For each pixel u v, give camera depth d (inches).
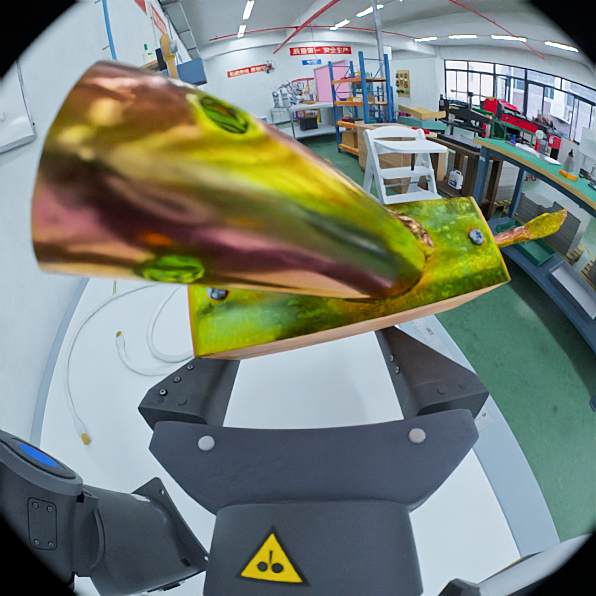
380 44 71.73
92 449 6.44
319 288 2.16
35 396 8.55
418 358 4.25
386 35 171.50
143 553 2.65
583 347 31.04
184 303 11.87
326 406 7.52
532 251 45.81
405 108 90.38
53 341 12.19
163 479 5.94
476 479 4.74
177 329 10.69
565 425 22.84
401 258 2.70
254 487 2.14
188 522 4.90
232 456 2.52
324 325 3.34
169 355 9.39
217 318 3.44
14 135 6.12
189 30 81.58
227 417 7.59
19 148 7.49
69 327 12.15
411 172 55.26
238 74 239.65
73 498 2.11
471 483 4.71
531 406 28.59
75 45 8.78
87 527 2.05
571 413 23.63
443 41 170.31
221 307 3.48
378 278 2.55
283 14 122.96
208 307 3.49
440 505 4.54
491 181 58.79
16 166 7.74
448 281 3.41
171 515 4.88
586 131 66.98
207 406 3.55
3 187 6.77
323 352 8.96
